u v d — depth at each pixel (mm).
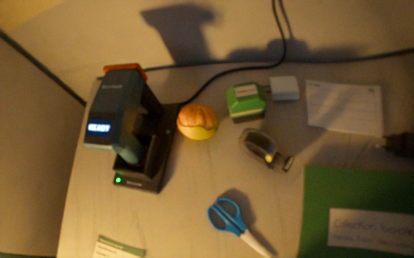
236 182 411
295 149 379
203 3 357
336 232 296
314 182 336
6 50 478
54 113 649
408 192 264
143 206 472
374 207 277
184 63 537
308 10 304
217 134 451
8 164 518
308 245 313
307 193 337
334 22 310
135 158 437
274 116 411
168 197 456
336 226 298
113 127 345
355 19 299
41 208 613
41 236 609
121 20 431
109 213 498
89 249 493
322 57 389
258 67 444
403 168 284
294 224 347
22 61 529
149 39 477
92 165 551
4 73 485
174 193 454
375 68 338
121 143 355
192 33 439
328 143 351
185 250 415
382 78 329
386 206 271
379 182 283
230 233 391
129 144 407
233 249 381
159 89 535
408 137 273
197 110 412
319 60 400
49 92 626
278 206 368
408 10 278
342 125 341
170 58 528
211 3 353
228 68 479
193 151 461
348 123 336
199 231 414
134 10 402
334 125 348
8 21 429
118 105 347
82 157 570
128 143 404
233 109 390
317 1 286
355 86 343
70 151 716
